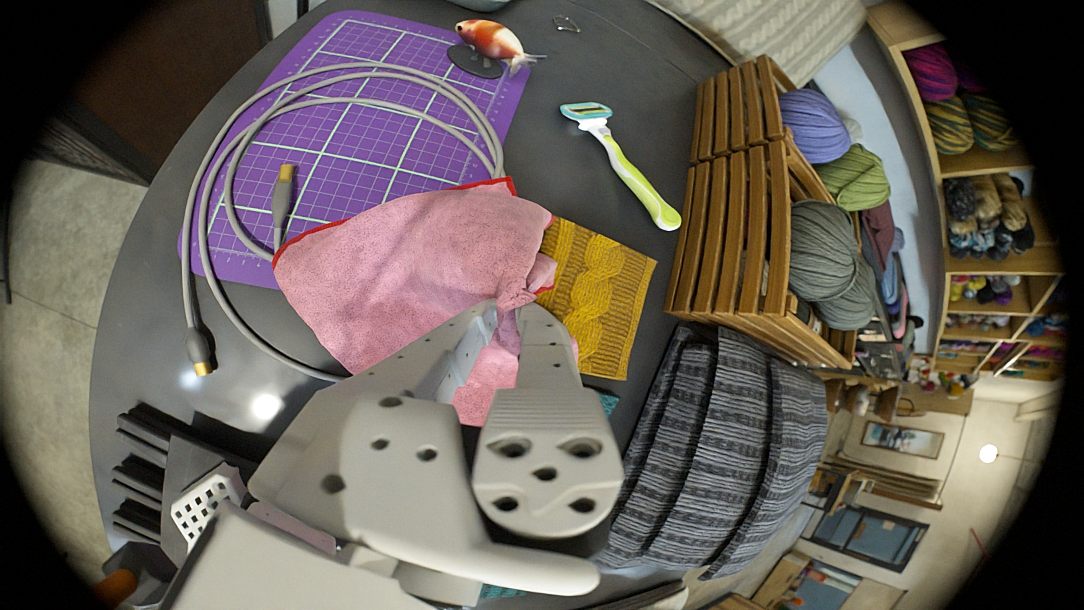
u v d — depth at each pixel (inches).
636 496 9.90
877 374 70.70
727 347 9.90
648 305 11.17
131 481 3.99
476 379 7.90
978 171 10.45
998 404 76.41
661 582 13.98
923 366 67.77
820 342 9.18
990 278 18.12
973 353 40.20
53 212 17.42
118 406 4.49
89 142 9.46
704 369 9.98
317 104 6.22
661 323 11.49
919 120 11.02
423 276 6.16
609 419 10.75
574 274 9.41
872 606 80.52
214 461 5.03
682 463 9.42
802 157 8.85
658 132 11.31
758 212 8.78
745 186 9.52
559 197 9.49
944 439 103.41
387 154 7.24
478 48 6.82
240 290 6.12
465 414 7.44
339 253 6.14
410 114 7.34
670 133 11.63
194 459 4.79
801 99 8.36
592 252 9.59
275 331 6.56
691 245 11.02
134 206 25.66
